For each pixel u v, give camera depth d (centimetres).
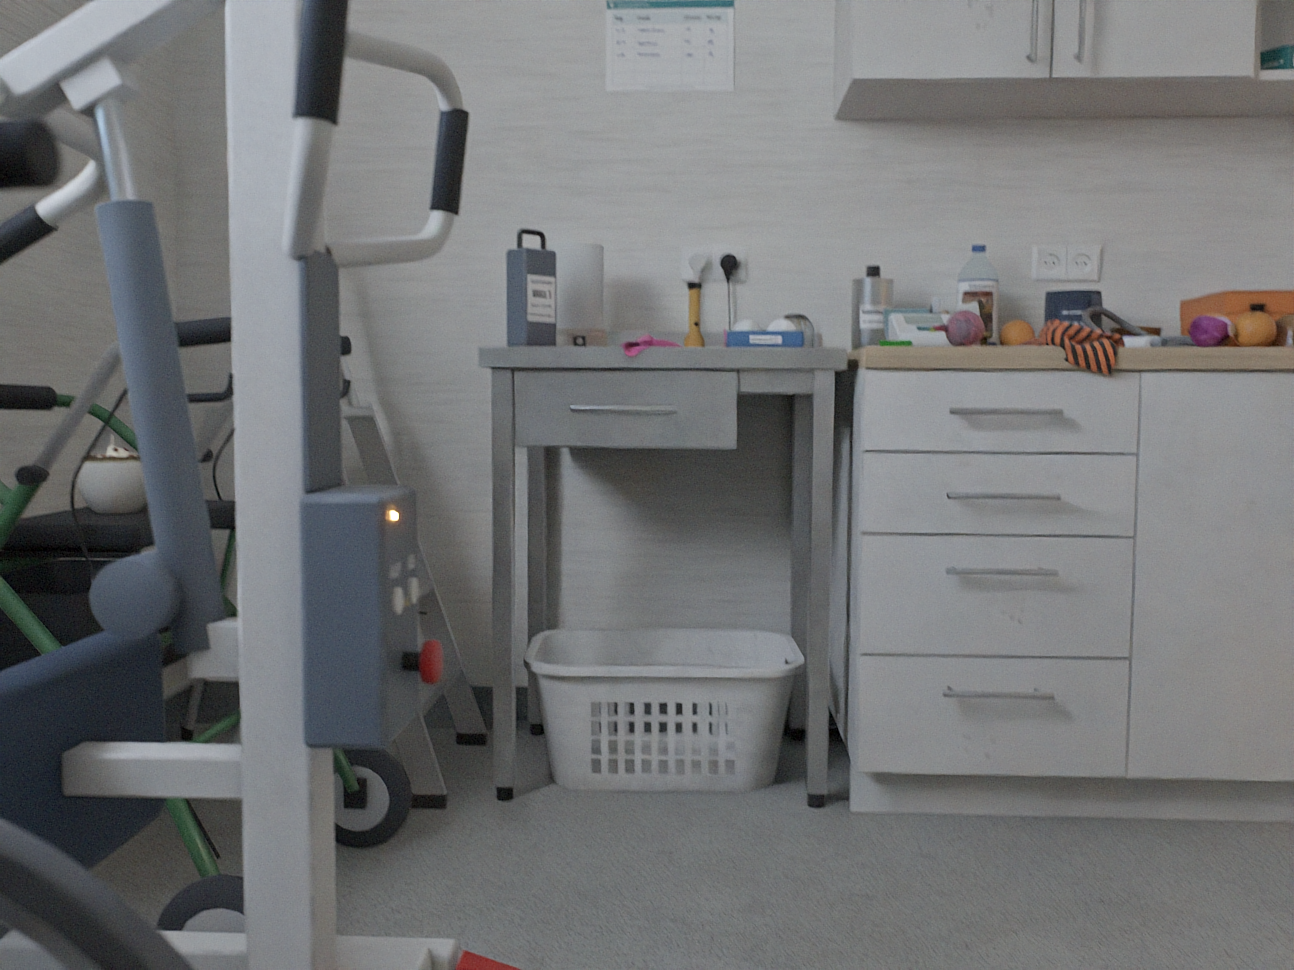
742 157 268.6
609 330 273.0
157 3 98.1
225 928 146.3
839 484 248.3
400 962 129.0
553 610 278.6
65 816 105.0
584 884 190.6
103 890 60.4
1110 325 267.4
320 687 98.2
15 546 154.8
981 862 200.6
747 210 269.4
